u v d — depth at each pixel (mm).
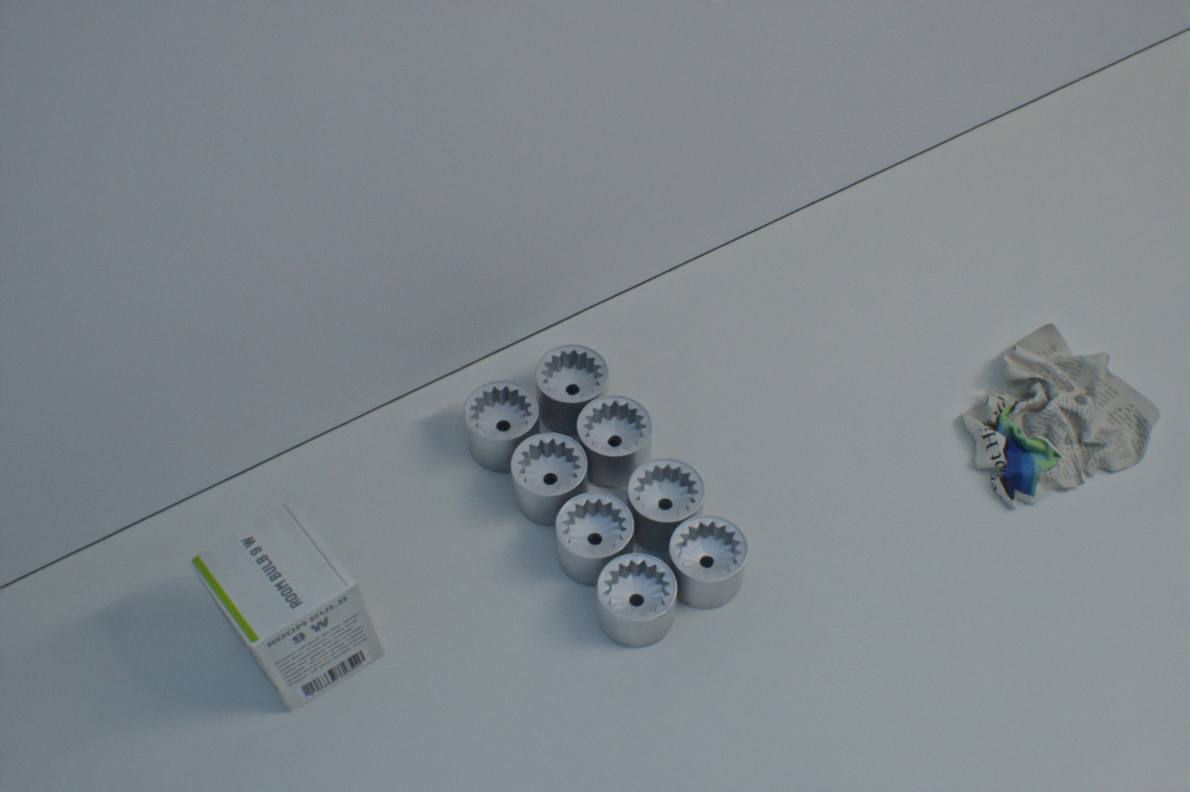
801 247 1069
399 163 813
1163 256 1066
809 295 1048
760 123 967
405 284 907
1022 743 887
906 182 1098
